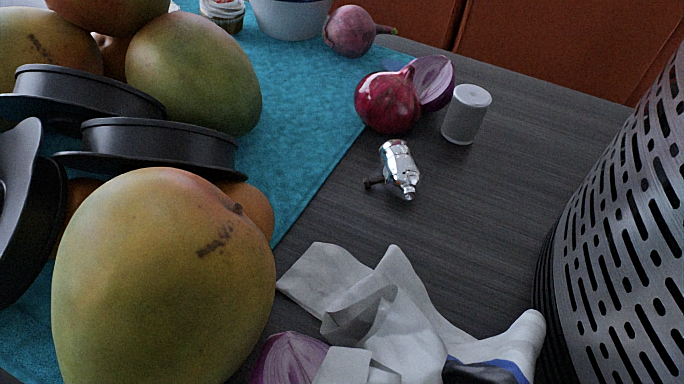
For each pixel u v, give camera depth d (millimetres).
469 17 1308
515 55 1327
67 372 241
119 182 244
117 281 220
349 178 475
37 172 304
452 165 509
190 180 260
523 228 453
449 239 431
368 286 328
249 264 251
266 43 646
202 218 240
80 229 232
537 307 356
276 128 513
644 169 254
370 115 488
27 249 287
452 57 688
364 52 618
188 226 233
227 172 334
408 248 418
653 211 292
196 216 239
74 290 225
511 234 445
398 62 633
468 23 1320
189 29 417
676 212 220
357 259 403
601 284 272
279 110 537
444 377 284
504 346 283
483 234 441
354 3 1423
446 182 488
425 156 515
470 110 501
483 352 295
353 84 596
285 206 432
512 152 538
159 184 244
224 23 629
